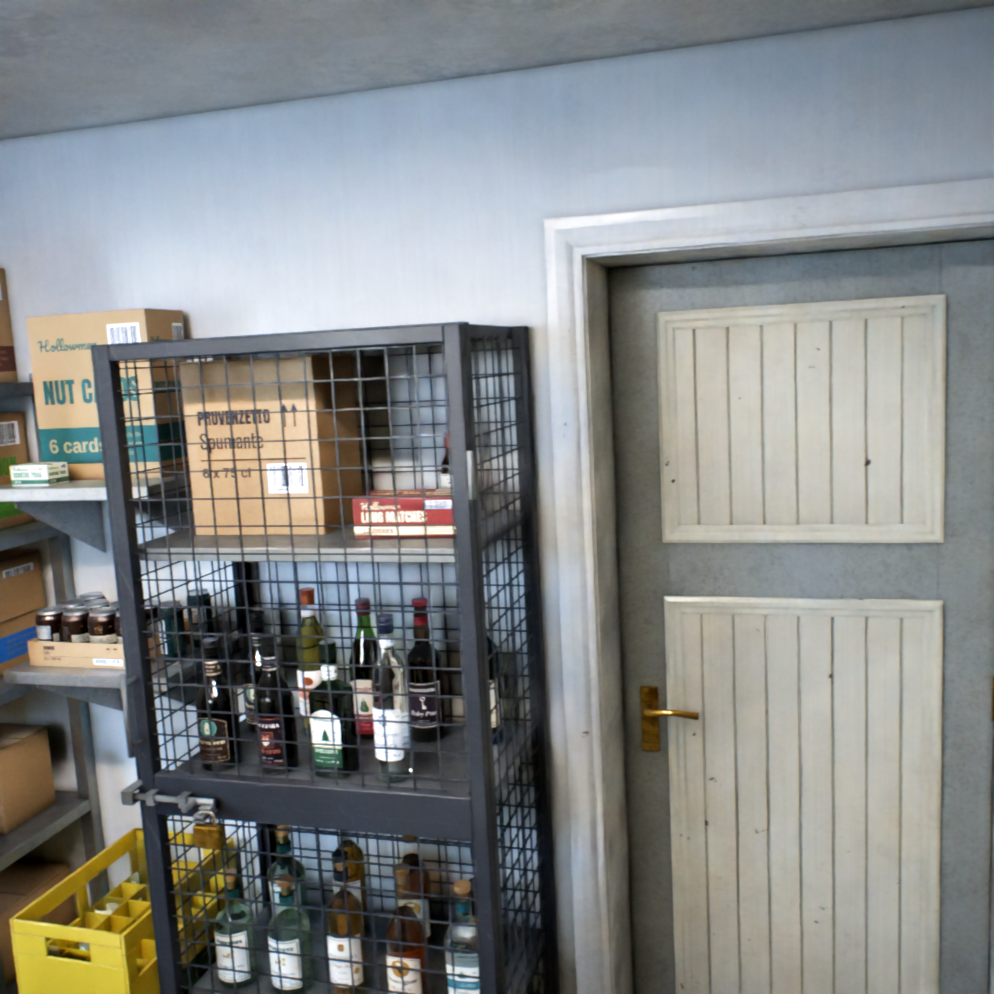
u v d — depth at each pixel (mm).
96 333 2103
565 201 1964
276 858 2381
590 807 2125
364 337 1621
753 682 2275
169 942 1915
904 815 2228
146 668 1851
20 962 2076
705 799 2353
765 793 2306
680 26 1738
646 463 2267
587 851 2139
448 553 1683
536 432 2050
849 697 2222
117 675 2066
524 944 1972
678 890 2389
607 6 1618
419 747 2042
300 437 1871
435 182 2029
